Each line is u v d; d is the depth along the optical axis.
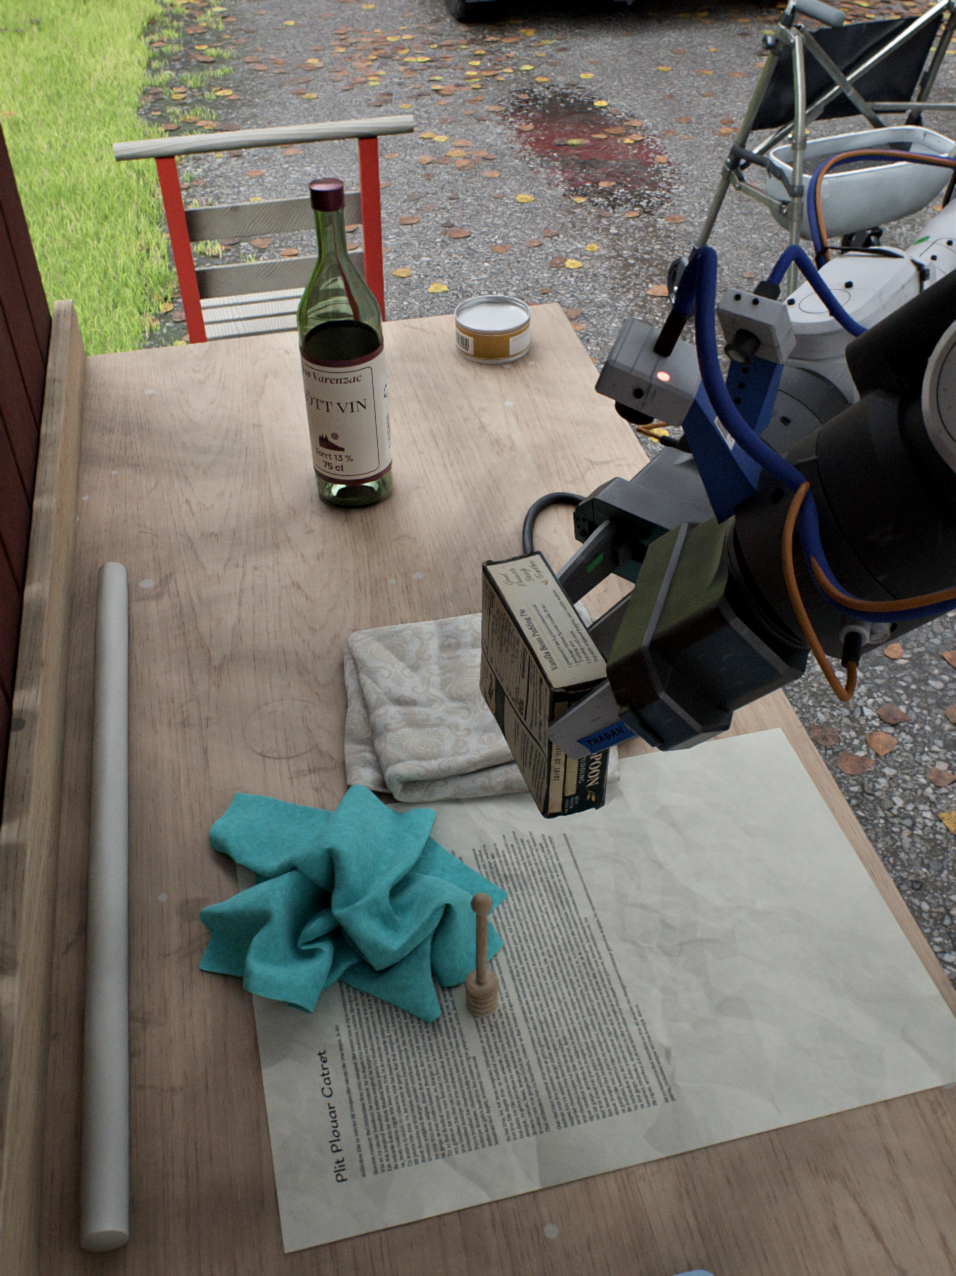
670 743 0.516
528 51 4.876
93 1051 0.719
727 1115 0.709
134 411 1.307
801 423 0.704
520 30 5.083
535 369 1.363
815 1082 0.724
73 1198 0.678
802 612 0.428
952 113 4.283
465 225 3.608
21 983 0.706
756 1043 0.743
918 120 2.910
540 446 1.245
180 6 5.455
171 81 4.658
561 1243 0.657
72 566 1.096
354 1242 0.659
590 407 1.300
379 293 2.324
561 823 0.875
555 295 3.259
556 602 0.618
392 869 0.814
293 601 1.066
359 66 4.748
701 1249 0.654
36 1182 0.672
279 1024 0.757
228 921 0.790
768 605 0.495
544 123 4.250
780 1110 0.711
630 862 0.848
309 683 0.988
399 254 3.464
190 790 0.904
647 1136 0.700
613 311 3.185
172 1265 0.651
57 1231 0.665
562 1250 0.654
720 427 0.469
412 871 0.842
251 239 3.555
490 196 3.769
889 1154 0.691
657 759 0.920
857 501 0.442
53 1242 0.661
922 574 0.441
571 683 0.570
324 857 0.796
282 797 0.897
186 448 1.251
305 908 0.812
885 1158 0.689
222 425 1.284
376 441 1.125
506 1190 0.678
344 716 0.959
